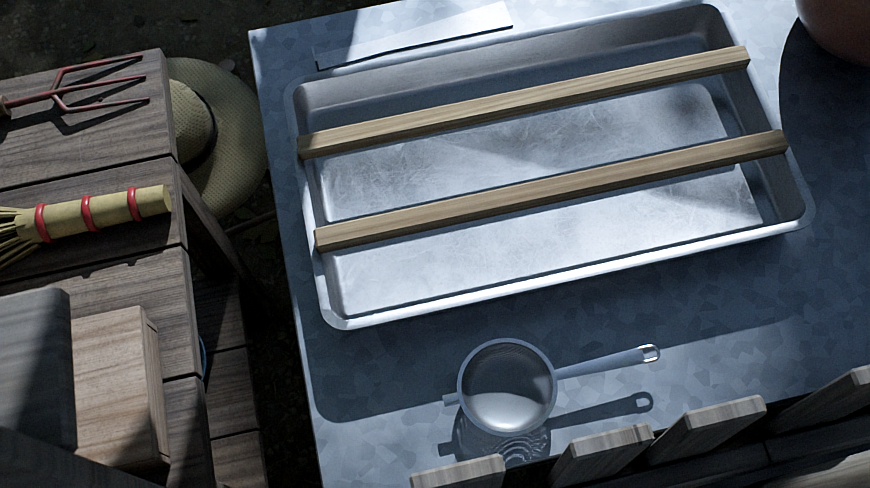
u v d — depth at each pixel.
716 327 0.898
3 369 0.546
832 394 0.745
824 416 0.838
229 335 1.431
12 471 0.471
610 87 0.934
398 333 0.904
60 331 0.558
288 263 0.939
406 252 0.938
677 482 0.877
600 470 0.812
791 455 0.881
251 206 1.861
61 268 0.923
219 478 1.338
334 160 0.985
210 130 1.504
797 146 0.982
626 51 1.036
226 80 1.603
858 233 0.937
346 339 0.903
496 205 0.880
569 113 1.003
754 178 0.964
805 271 0.921
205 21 2.062
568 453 0.720
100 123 0.994
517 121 1.000
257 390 1.698
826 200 0.954
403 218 0.877
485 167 0.977
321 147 0.913
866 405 0.837
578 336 0.898
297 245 0.947
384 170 0.979
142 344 0.822
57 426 0.531
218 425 1.371
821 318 0.899
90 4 2.093
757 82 0.953
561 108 1.006
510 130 0.996
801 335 0.893
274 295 1.777
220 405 1.384
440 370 0.887
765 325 0.898
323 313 0.857
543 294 0.918
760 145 0.901
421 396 0.877
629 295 0.915
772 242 0.935
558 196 0.885
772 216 0.944
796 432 0.892
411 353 0.895
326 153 0.921
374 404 0.875
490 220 0.951
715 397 0.869
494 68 1.018
